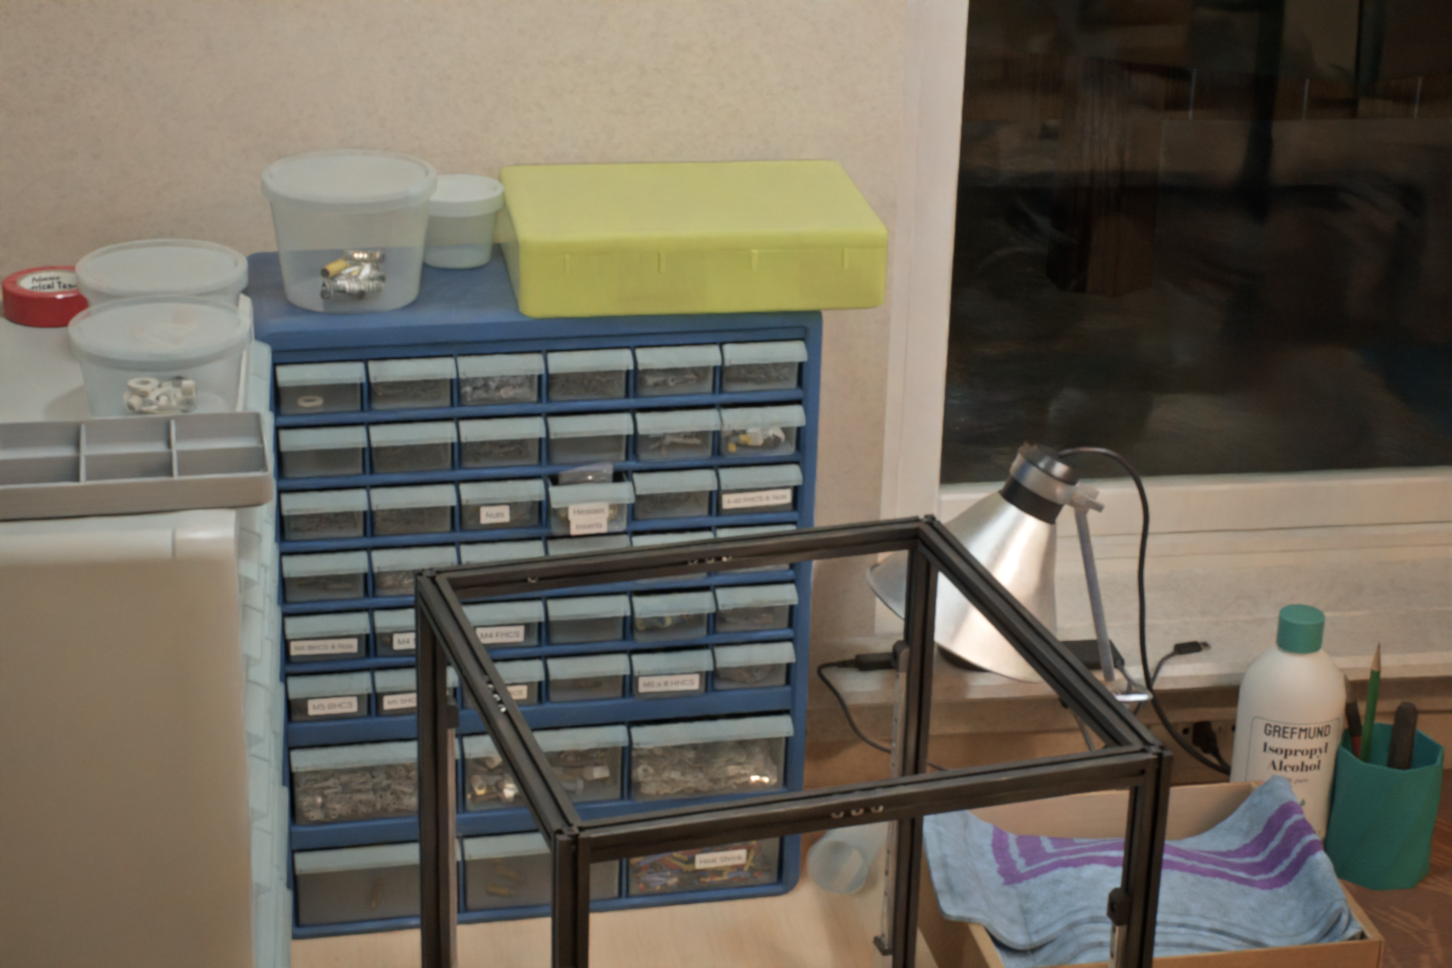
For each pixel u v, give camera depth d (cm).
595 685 179.8
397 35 177.2
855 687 192.1
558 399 170.8
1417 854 192.3
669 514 175.7
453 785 155.6
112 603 129.2
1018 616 147.5
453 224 182.7
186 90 176.4
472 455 171.2
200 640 130.4
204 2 174.5
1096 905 173.7
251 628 135.8
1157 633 200.8
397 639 173.7
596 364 172.2
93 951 136.2
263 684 149.0
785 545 156.2
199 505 131.1
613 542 180.2
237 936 136.8
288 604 171.5
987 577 152.1
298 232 181.2
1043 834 188.1
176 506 130.8
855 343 190.5
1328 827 194.8
